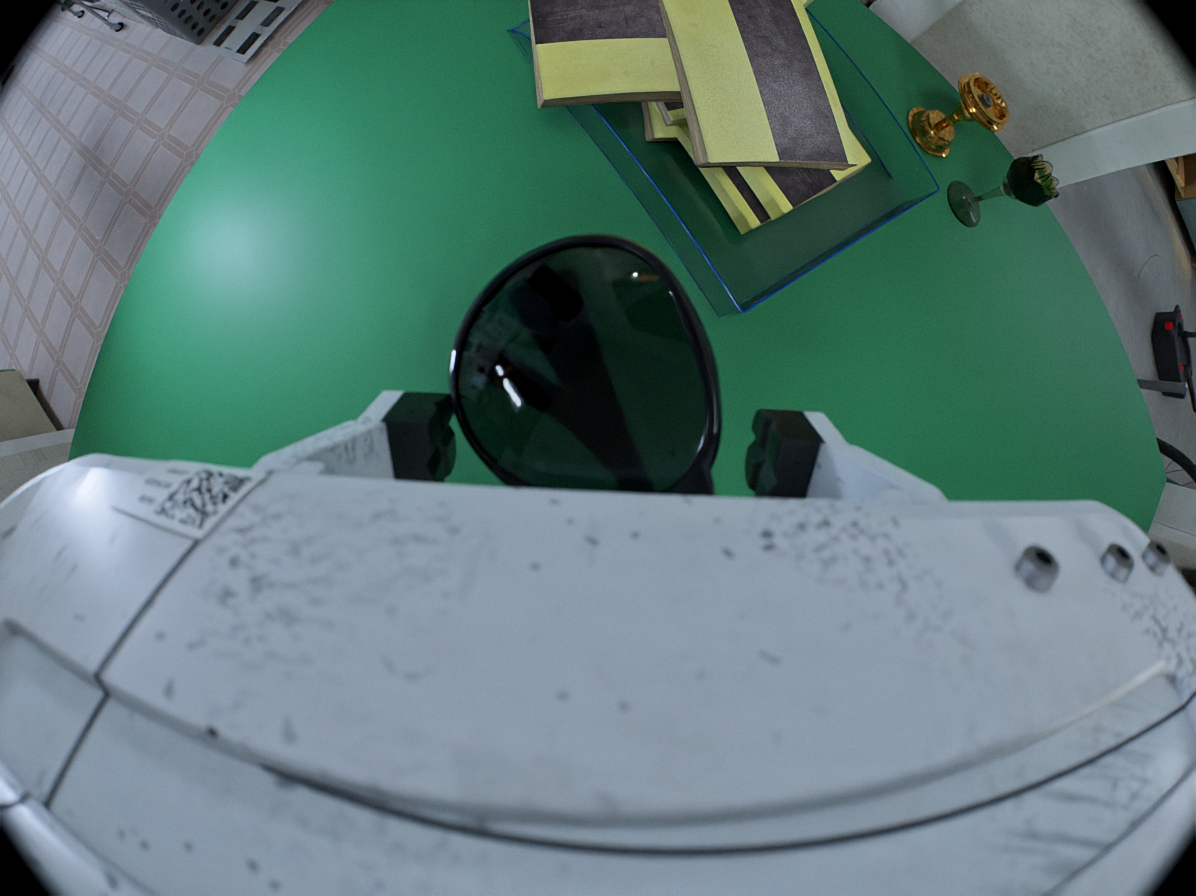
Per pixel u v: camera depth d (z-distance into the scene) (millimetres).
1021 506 58
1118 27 146
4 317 950
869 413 442
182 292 370
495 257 397
